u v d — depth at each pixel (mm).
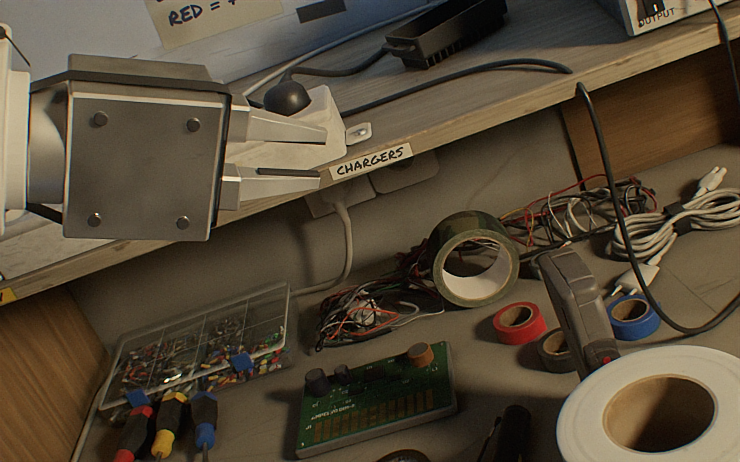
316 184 483
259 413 1053
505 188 1223
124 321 1283
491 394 935
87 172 416
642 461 644
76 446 1117
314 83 1006
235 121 447
